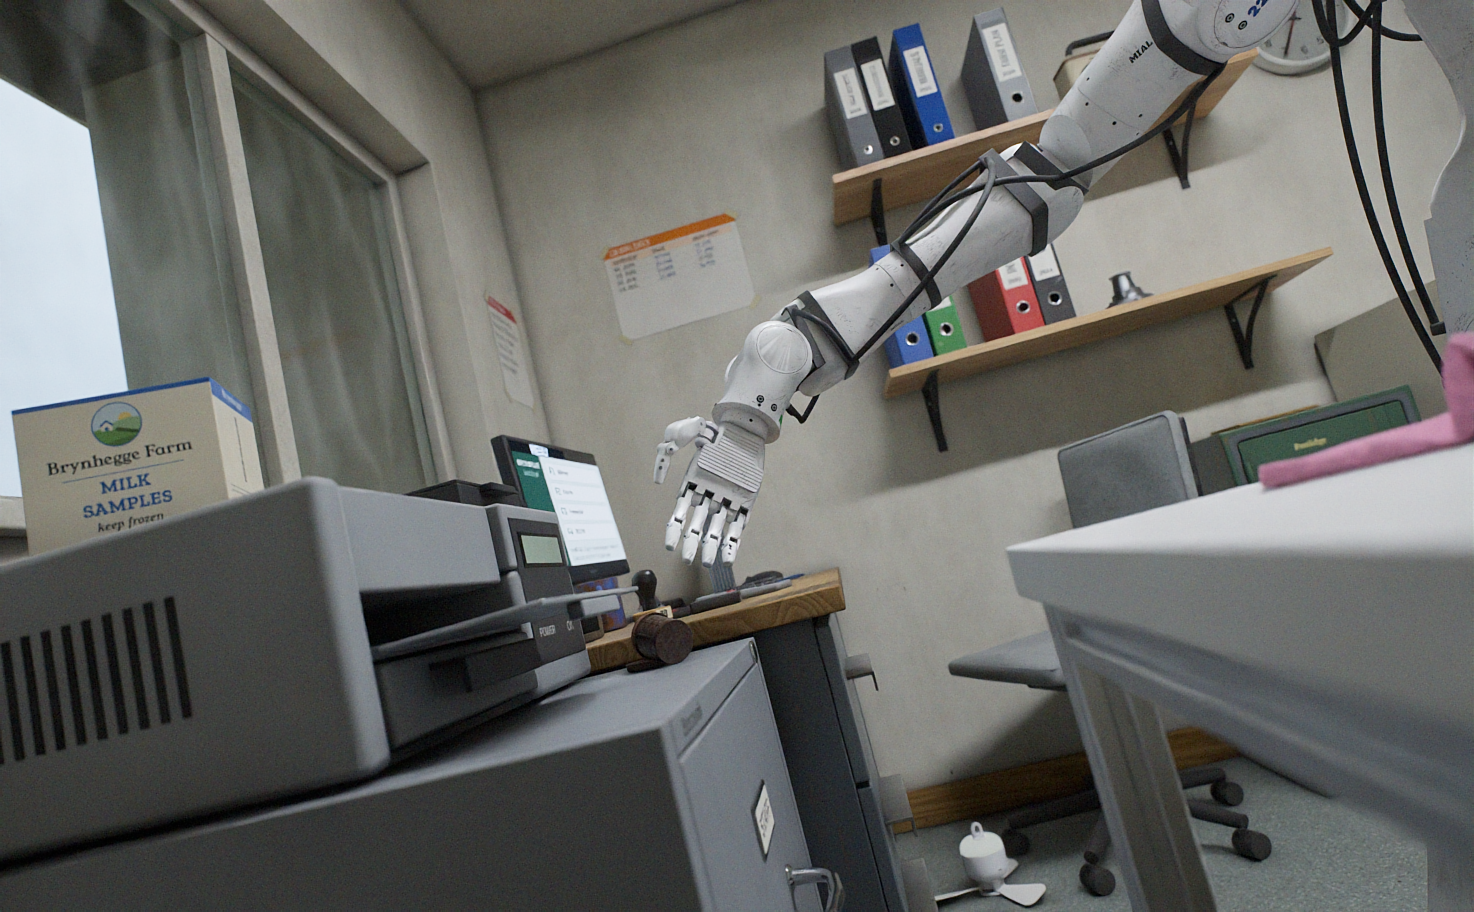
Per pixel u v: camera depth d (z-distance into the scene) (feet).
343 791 1.513
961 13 8.227
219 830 1.448
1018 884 5.807
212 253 9.173
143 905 1.453
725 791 1.718
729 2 8.518
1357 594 0.481
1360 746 0.623
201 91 4.866
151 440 1.956
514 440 5.440
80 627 1.602
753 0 8.560
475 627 1.667
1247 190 7.656
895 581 7.748
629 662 3.010
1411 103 7.526
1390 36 2.808
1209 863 5.377
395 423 8.639
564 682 2.578
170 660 1.567
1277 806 5.956
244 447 2.164
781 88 8.415
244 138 9.269
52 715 1.589
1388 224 7.447
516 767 1.383
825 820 2.916
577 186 8.623
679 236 8.398
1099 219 7.823
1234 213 7.651
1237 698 0.829
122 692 1.574
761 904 1.769
